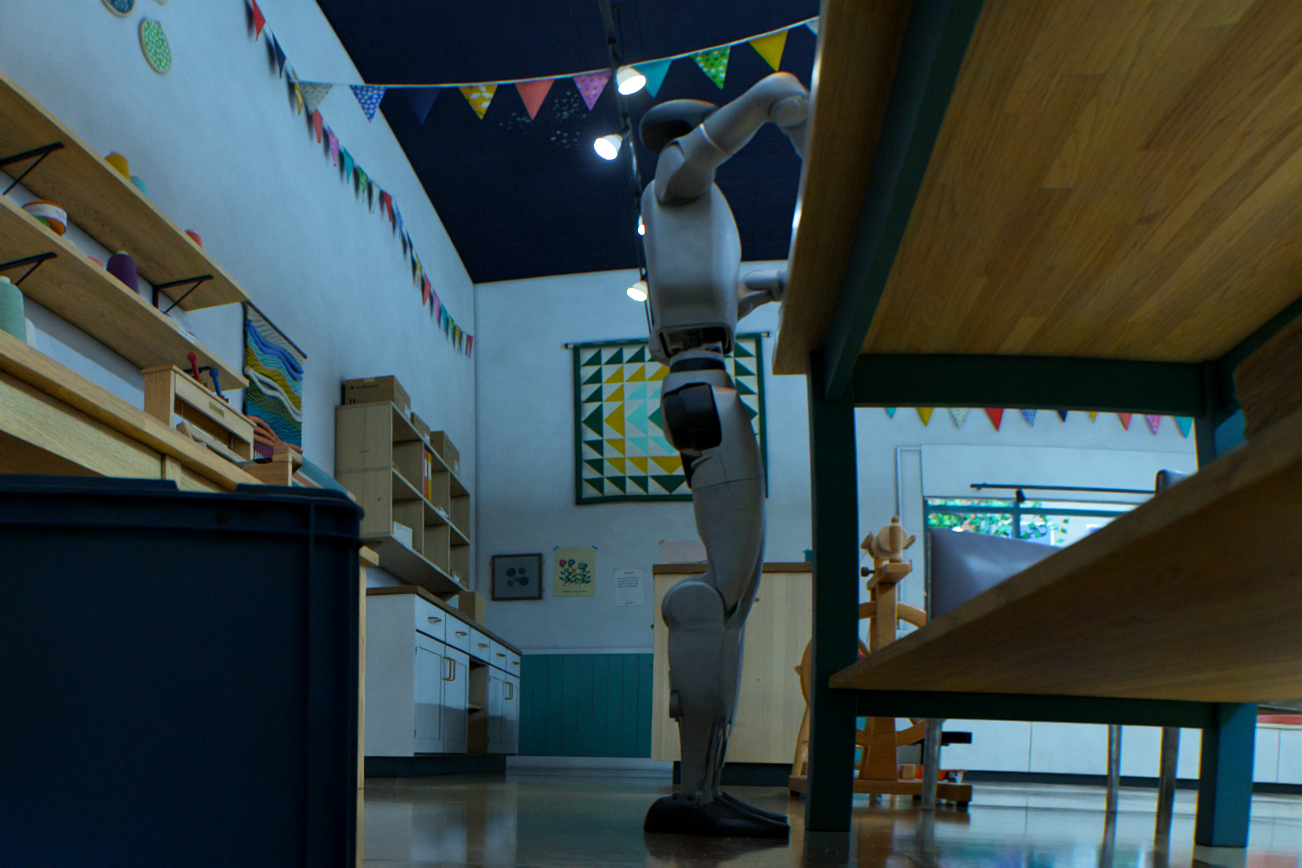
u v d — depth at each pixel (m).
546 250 6.659
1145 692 1.180
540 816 1.761
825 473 1.414
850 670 1.251
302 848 0.740
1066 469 5.925
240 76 3.342
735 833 1.370
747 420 1.297
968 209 0.913
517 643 7.540
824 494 1.419
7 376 1.398
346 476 4.537
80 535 0.679
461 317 6.925
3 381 1.391
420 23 4.147
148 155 2.811
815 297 1.208
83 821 0.704
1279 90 0.628
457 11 4.031
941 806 2.351
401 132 5.203
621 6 3.867
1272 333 1.001
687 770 1.407
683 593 1.366
